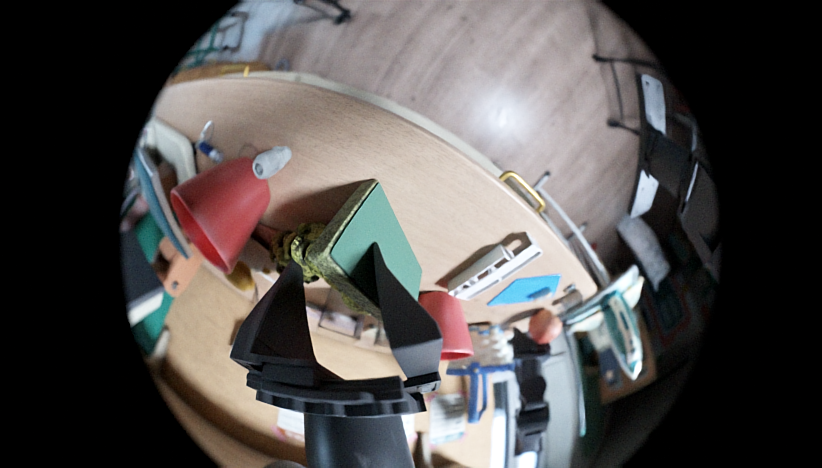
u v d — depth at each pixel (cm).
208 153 7.4
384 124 10.4
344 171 13.1
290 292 9.0
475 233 17.3
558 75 42.4
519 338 35.3
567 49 26.2
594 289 27.0
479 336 32.7
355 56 48.4
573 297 26.1
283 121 9.1
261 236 19.0
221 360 15.9
